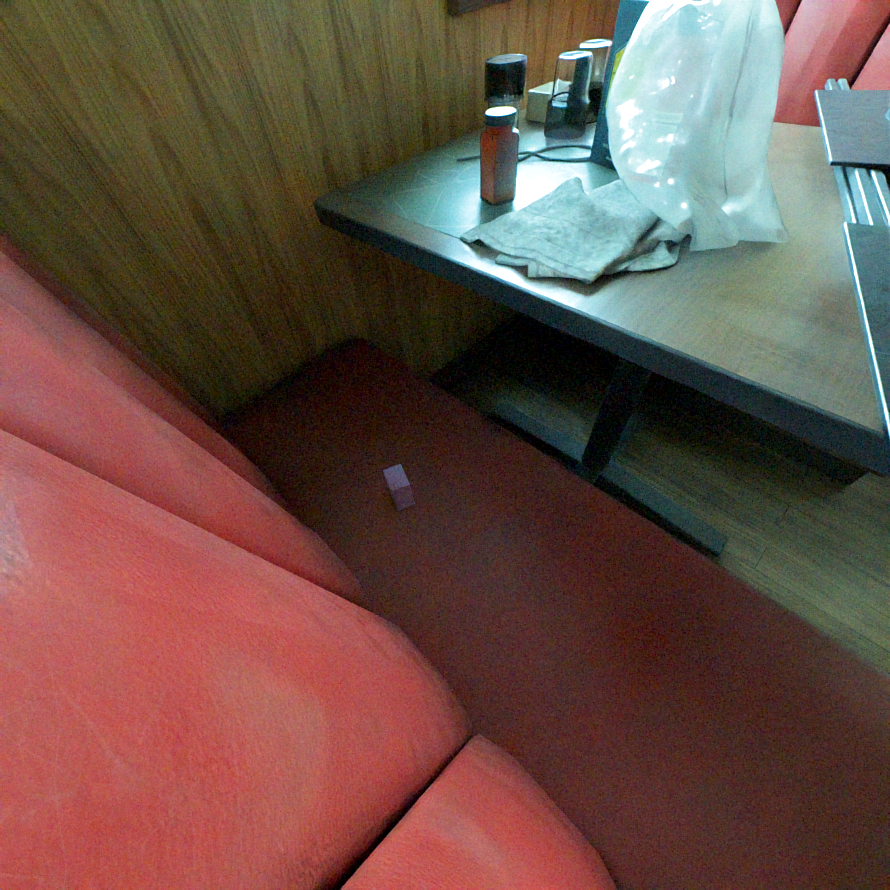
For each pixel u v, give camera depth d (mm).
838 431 323
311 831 103
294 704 125
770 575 957
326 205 679
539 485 647
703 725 433
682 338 392
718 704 443
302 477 693
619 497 1120
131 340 652
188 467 260
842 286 421
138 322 646
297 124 656
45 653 67
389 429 739
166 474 231
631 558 558
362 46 663
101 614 83
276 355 861
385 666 254
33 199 495
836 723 428
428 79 774
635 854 383
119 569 99
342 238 824
